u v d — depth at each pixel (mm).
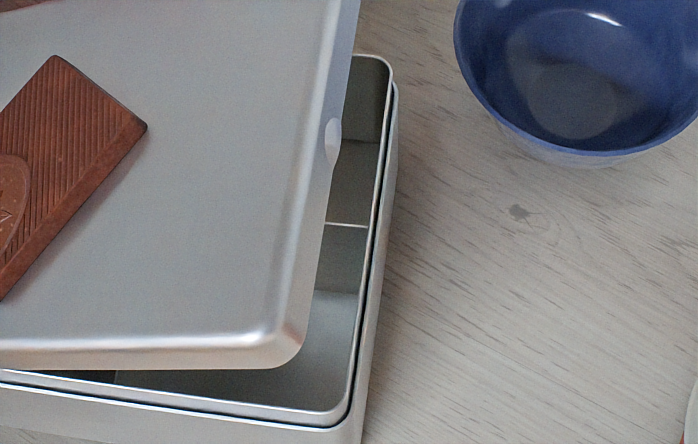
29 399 432
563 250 507
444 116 542
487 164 529
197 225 367
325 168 374
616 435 466
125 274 370
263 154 369
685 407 470
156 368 370
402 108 545
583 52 537
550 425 470
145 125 398
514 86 528
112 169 395
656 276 499
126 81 415
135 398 415
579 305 494
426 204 521
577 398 474
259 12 402
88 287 374
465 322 493
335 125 382
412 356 487
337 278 482
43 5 462
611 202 517
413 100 547
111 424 445
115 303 366
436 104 545
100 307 368
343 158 526
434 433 471
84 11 447
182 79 403
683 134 532
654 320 489
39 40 452
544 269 503
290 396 474
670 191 518
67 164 396
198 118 390
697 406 363
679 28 503
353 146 529
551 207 517
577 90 531
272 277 344
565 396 475
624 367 480
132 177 390
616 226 511
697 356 480
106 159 392
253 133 375
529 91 532
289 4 398
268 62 388
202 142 383
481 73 511
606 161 472
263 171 365
